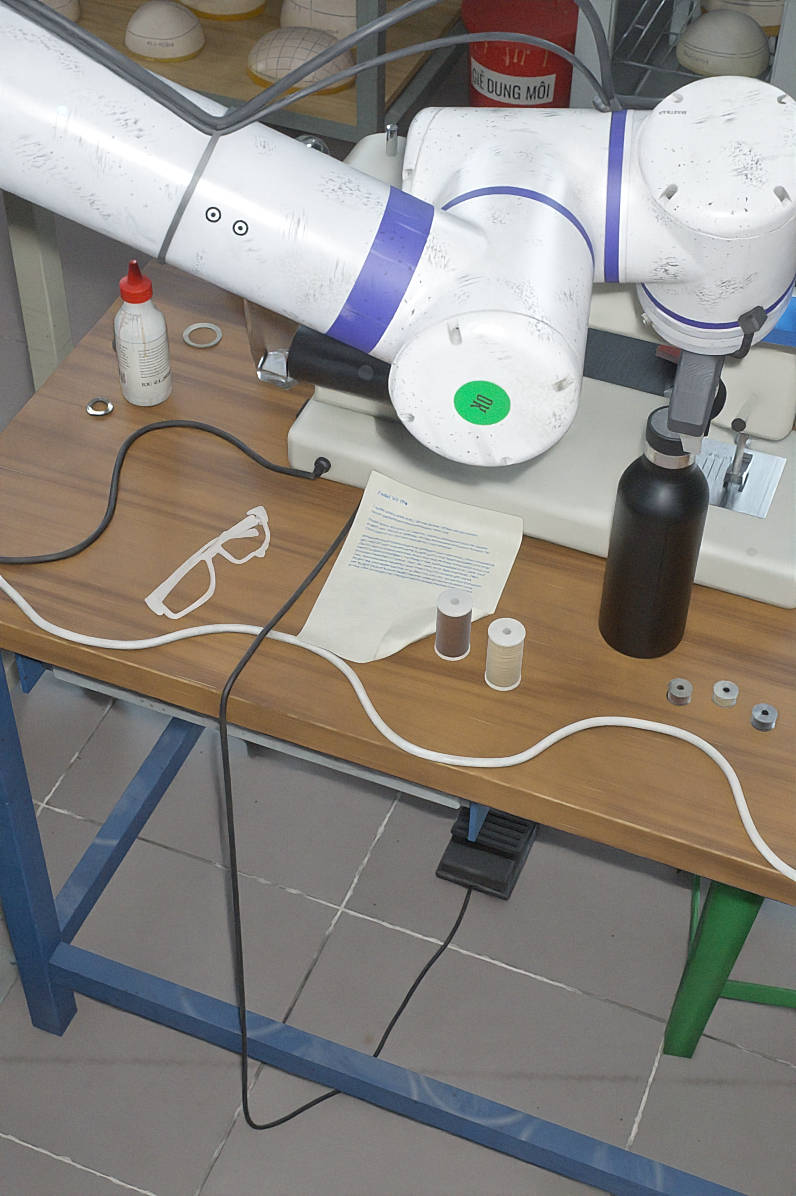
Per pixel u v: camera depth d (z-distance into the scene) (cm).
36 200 89.2
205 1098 199.5
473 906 218.5
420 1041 205.1
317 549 153.9
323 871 221.8
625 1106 199.7
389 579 151.3
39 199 88.9
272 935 215.0
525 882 221.2
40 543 153.8
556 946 214.6
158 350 162.9
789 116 96.8
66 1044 204.0
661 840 133.2
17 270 203.7
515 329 87.2
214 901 218.3
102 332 175.2
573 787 135.8
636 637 143.2
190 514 156.7
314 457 158.0
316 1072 186.6
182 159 86.9
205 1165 193.8
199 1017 188.7
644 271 101.2
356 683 142.0
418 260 89.6
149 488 159.1
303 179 88.6
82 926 215.4
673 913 218.3
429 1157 195.0
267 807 228.8
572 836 226.4
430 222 90.6
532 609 149.2
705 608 149.6
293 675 143.4
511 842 219.4
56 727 237.7
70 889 200.0
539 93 319.6
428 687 142.7
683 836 132.6
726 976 192.7
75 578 150.8
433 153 99.8
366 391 149.5
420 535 155.3
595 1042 205.4
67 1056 202.9
